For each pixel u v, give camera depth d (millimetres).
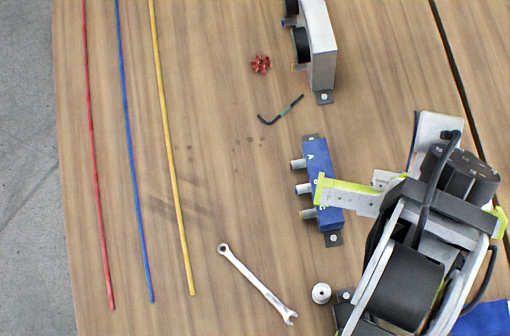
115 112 1078
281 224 1034
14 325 1818
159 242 1023
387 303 415
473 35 1127
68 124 1071
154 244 1022
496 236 576
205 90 1089
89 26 1121
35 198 1916
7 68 2028
